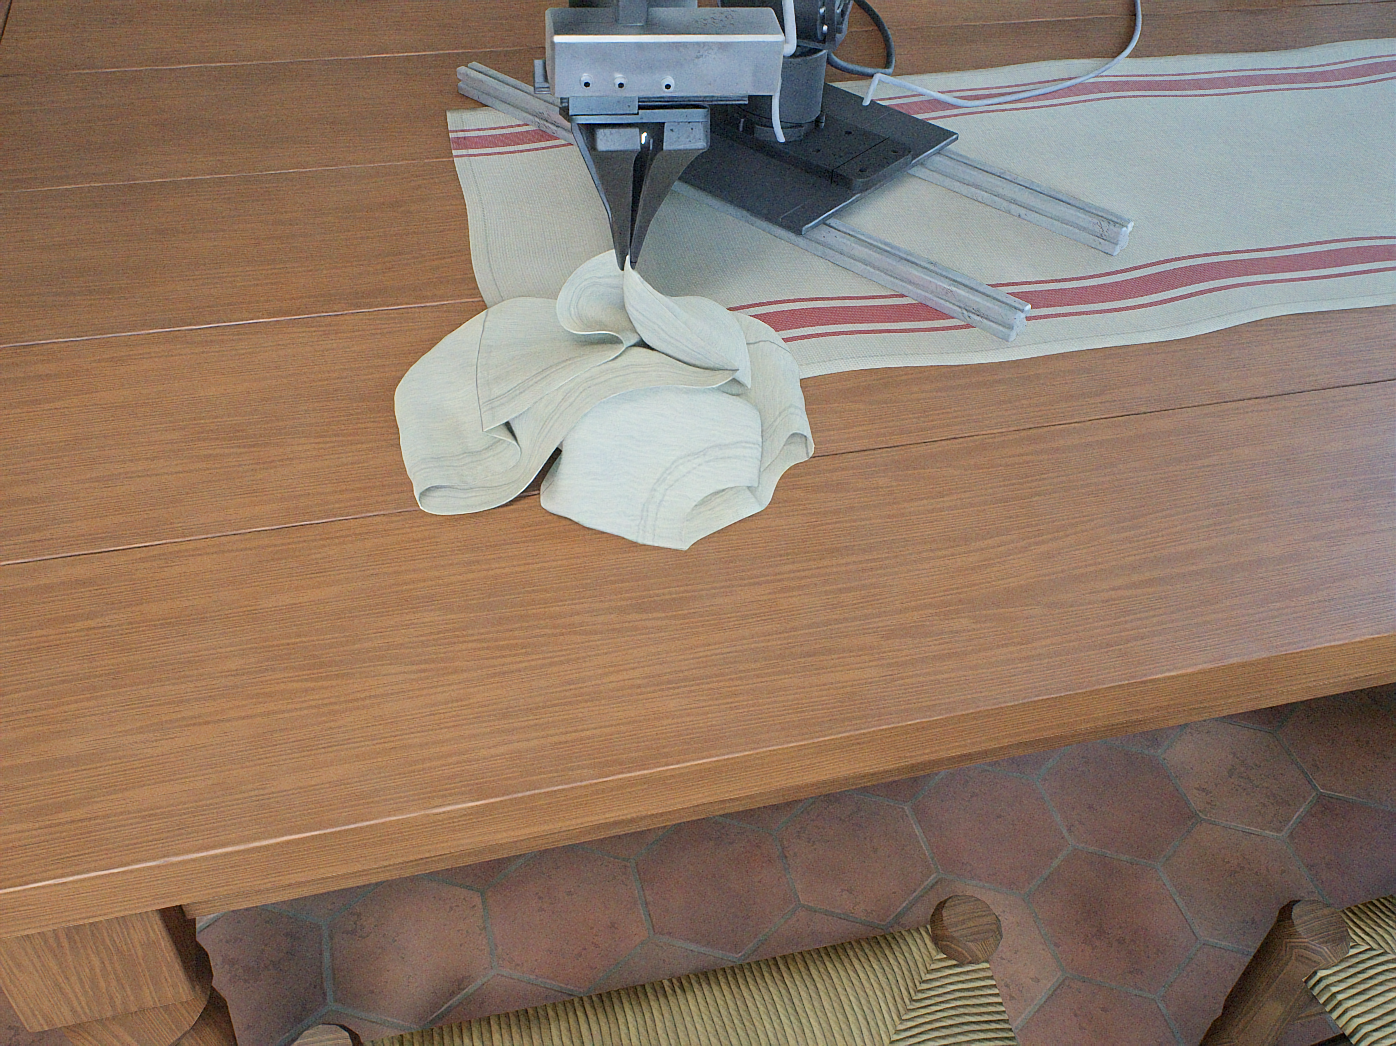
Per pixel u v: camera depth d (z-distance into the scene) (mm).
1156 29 1224
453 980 1299
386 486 690
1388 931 883
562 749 569
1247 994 923
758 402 753
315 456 705
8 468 684
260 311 802
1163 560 681
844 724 588
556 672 601
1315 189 999
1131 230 906
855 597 648
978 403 774
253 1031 1250
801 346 804
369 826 537
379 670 596
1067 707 617
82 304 797
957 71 1123
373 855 551
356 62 1073
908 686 607
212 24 1113
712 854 1423
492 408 695
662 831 1441
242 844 525
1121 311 854
